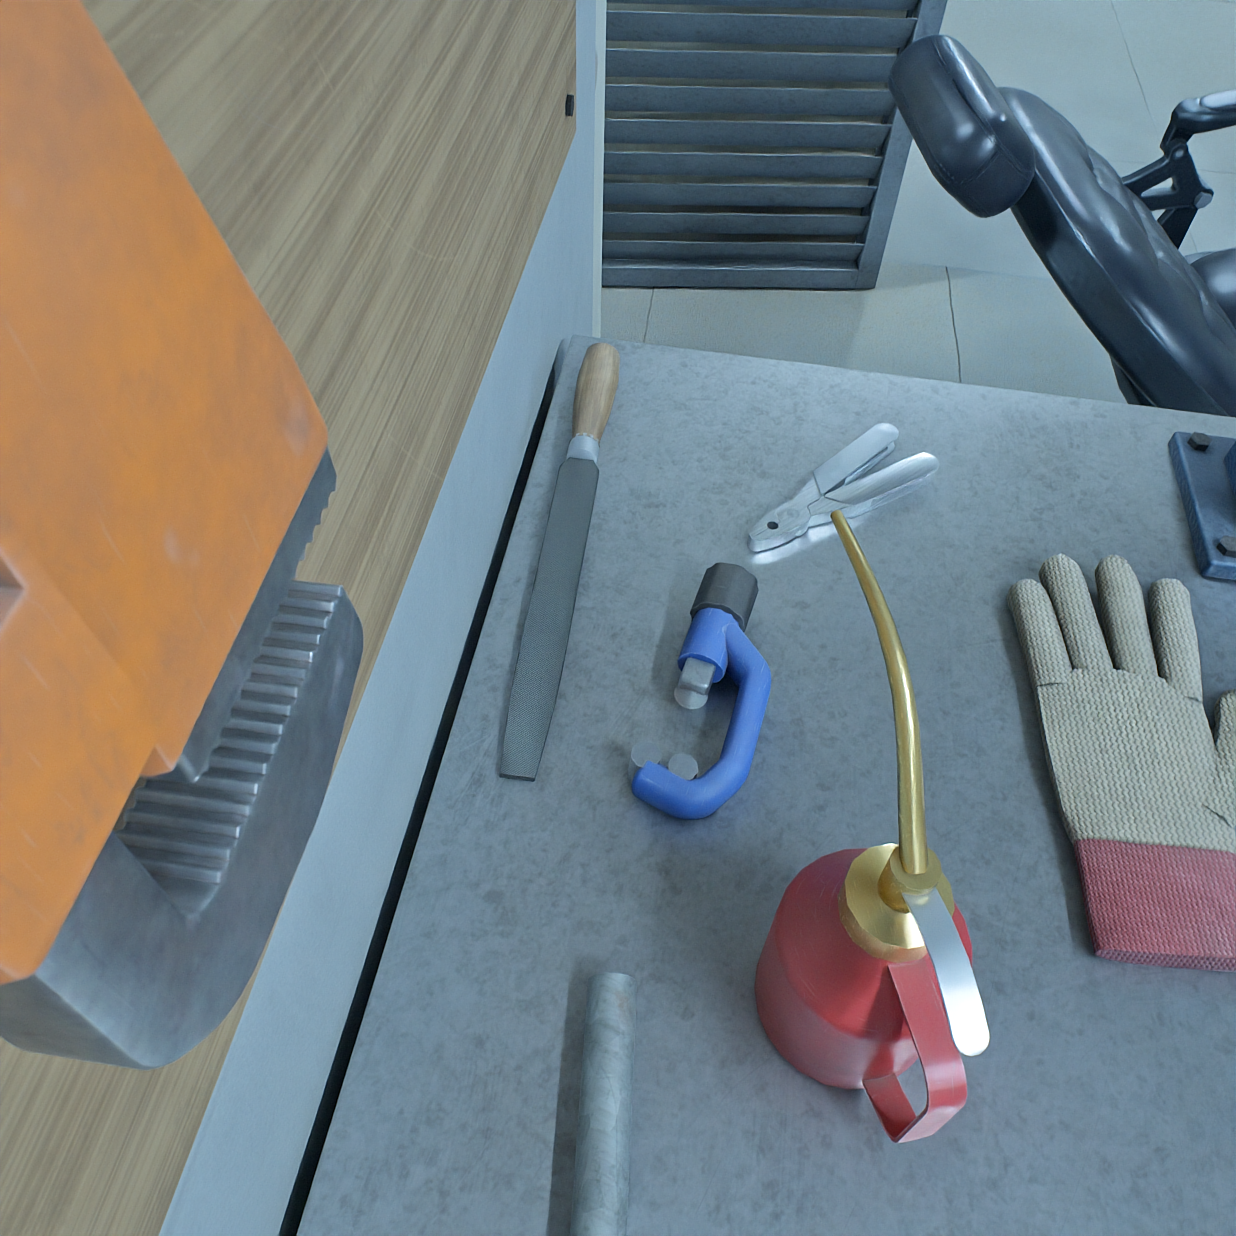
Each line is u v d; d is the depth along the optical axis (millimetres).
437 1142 424
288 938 378
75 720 90
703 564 625
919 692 573
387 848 495
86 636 90
